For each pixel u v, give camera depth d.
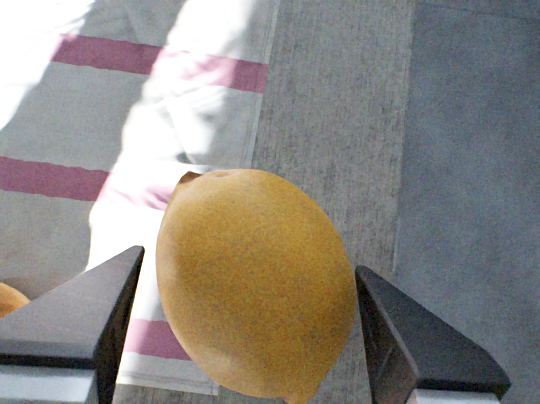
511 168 1.294
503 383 0.114
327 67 0.347
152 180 0.328
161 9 0.346
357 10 0.354
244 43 0.345
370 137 0.341
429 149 1.291
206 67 0.341
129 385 0.310
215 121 0.336
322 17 0.352
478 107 1.314
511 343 1.228
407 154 1.286
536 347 1.230
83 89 0.335
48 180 0.325
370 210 0.333
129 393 0.309
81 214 0.322
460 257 1.254
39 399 0.095
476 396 0.114
